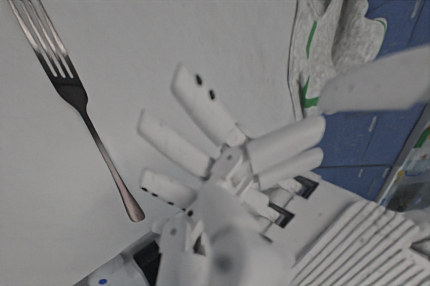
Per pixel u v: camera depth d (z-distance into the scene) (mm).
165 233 65
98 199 176
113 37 134
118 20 132
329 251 69
